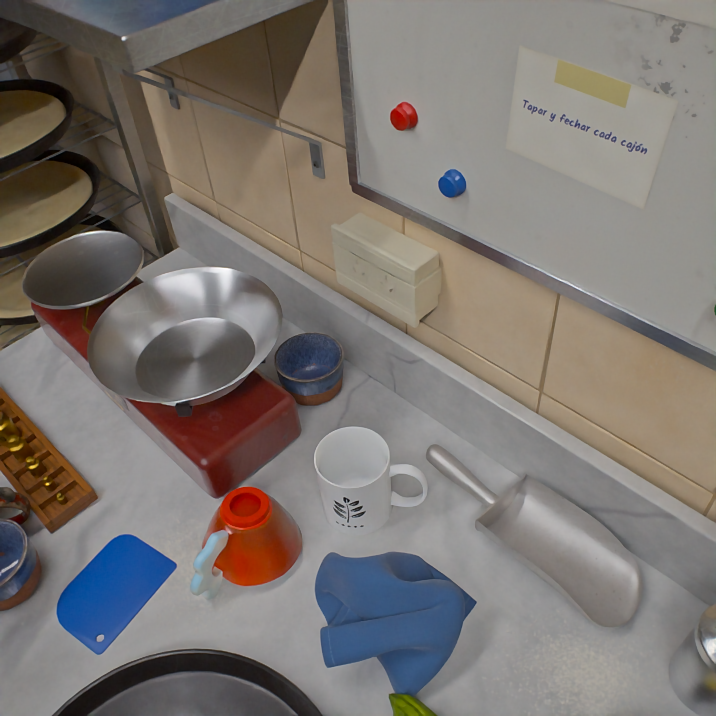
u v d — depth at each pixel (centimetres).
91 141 131.0
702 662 56.4
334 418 88.7
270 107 82.0
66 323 92.3
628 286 57.5
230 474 78.0
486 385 77.5
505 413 75.2
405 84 63.0
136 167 109.0
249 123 87.4
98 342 74.3
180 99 96.8
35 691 67.0
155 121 106.4
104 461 86.5
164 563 75.7
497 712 62.7
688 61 43.8
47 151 128.0
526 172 58.7
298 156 83.6
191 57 88.5
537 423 73.2
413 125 64.7
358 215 80.1
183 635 70.0
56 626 71.6
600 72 48.6
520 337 72.6
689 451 64.0
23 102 114.3
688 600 68.6
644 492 66.4
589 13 46.7
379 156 71.4
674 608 68.1
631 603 68.5
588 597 68.9
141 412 81.1
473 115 59.3
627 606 68.4
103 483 84.1
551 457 73.5
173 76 94.6
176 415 79.4
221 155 97.3
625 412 67.3
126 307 78.5
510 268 66.1
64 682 67.4
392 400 90.1
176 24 54.8
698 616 67.4
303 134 80.3
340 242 78.9
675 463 66.2
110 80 98.9
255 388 81.4
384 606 64.7
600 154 52.3
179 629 70.5
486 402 76.6
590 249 58.3
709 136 45.5
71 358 95.5
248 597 72.5
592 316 63.5
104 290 87.6
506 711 62.7
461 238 68.8
